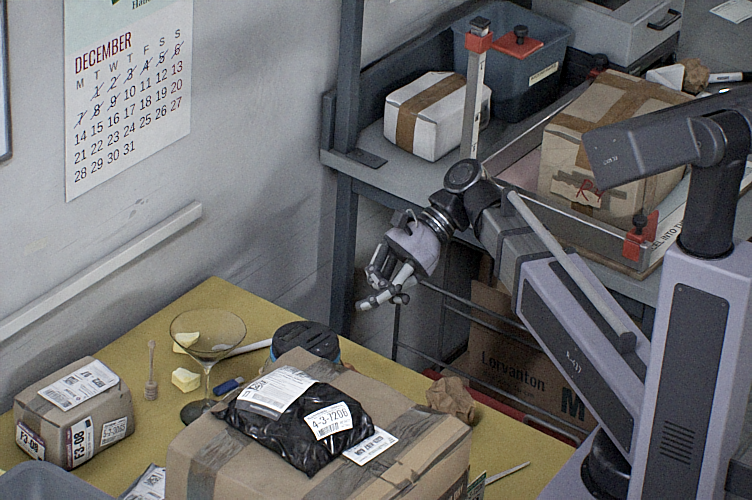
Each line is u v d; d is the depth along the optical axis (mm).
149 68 3520
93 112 3441
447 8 4253
